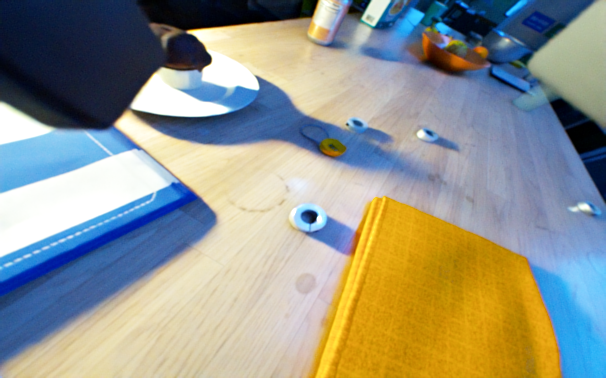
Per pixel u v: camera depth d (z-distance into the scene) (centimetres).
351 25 67.6
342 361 14.2
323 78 40.2
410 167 31.8
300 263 18.4
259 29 44.6
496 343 18.1
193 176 20.2
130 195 16.5
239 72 30.2
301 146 27.3
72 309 12.7
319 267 18.7
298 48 44.9
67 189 15.7
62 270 13.6
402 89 48.9
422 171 32.1
